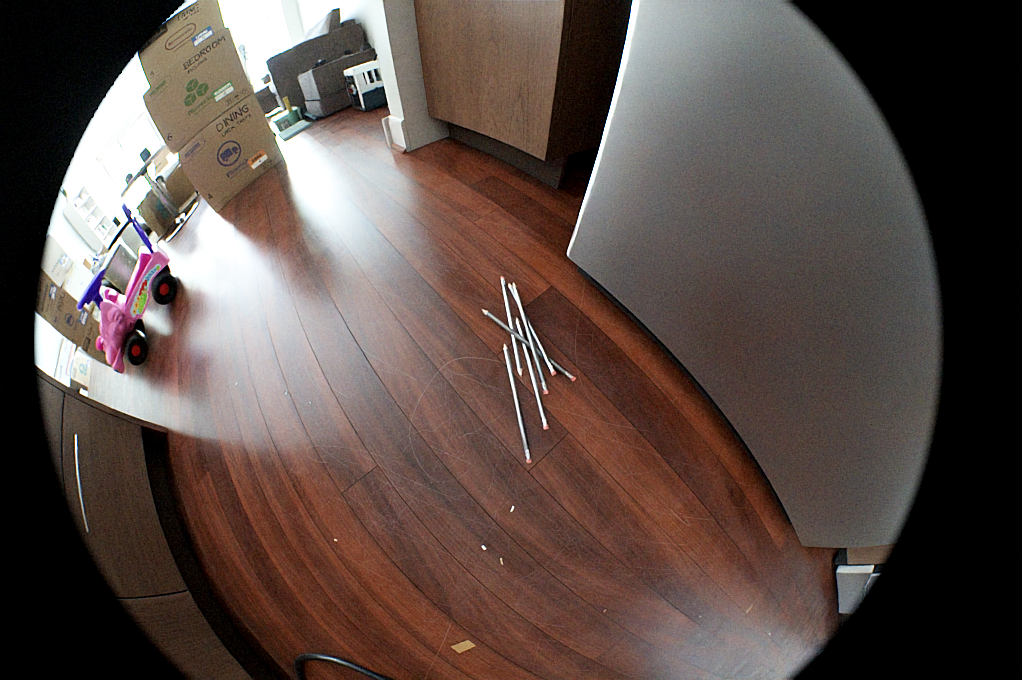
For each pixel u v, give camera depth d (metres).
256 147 0.657
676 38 0.066
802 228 0.089
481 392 0.384
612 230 0.279
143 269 0.327
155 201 0.577
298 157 0.792
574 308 0.441
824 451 0.114
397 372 0.397
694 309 0.245
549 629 0.225
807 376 0.132
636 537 0.284
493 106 0.438
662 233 0.225
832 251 0.069
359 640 0.198
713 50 0.053
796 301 0.123
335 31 0.787
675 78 0.099
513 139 0.480
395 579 0.264
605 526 0.297
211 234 0.626
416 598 0.251
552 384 0.388
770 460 0.211
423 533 0.299
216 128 0.419
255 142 0.635
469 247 0.498
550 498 0.320
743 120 0.081
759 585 0.171
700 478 0.312
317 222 0.559
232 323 0.440
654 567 0.257
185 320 0.453
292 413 0.364
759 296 0.161
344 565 0.266
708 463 0.321
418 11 0.271
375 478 0.330
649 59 0.099
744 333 0.196
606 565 0.270
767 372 0.184
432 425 0.364
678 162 0.158
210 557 0.203
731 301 0.195
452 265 0.480
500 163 0.638
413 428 0.362
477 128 0.527
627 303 0.337
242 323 0.439
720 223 0.161
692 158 0.144
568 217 0.539
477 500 0.321
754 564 0.205
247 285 0.485
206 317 0.452
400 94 0.503
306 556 0.263
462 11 0.241
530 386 0.387
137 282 0.310
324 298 0.457
